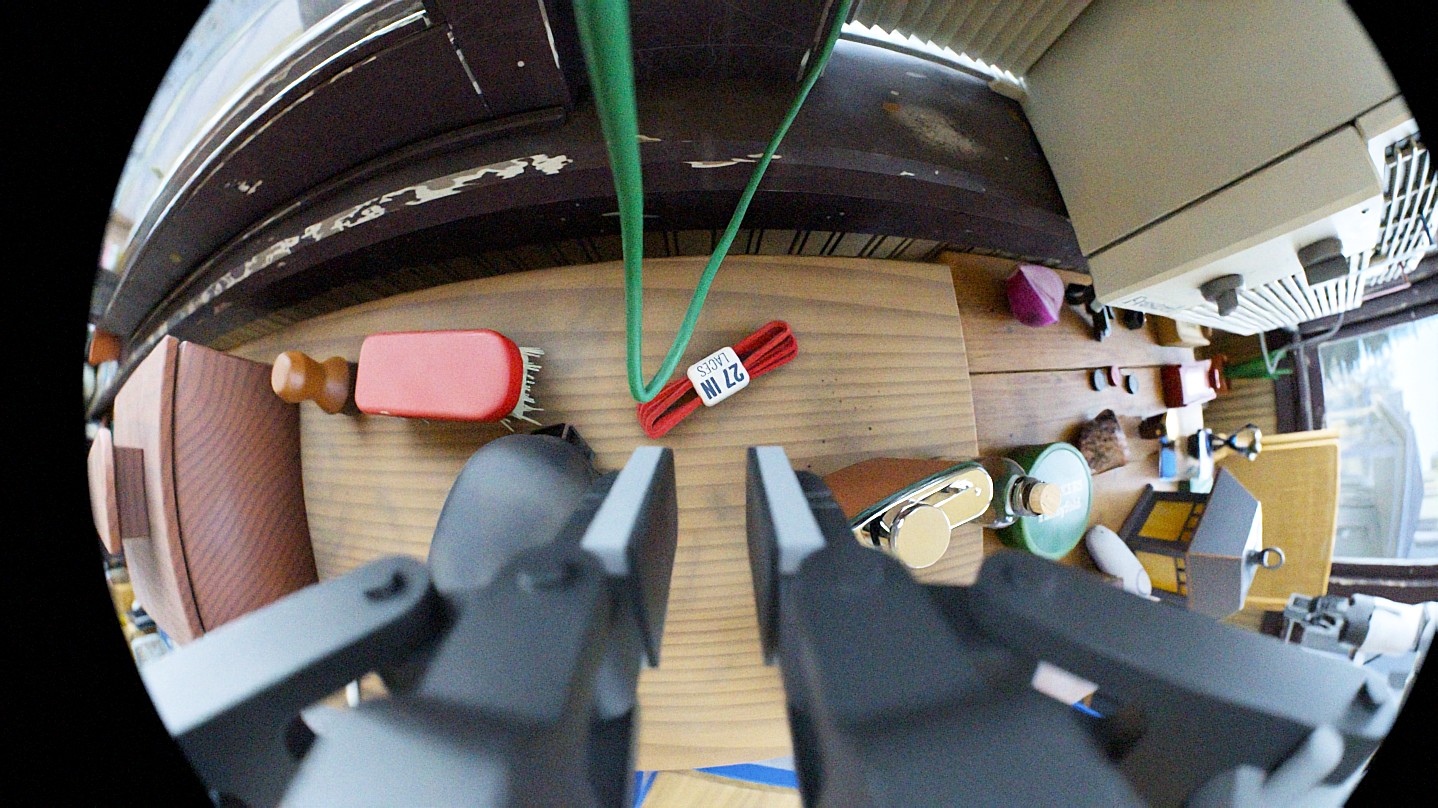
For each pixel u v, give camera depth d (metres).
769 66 0.159
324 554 0.150
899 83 0.188
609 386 0.214
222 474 0.072
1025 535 0.313
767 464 0.065
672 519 0.070
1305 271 0.070
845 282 0.250
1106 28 0.112
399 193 0.125
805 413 0.234
